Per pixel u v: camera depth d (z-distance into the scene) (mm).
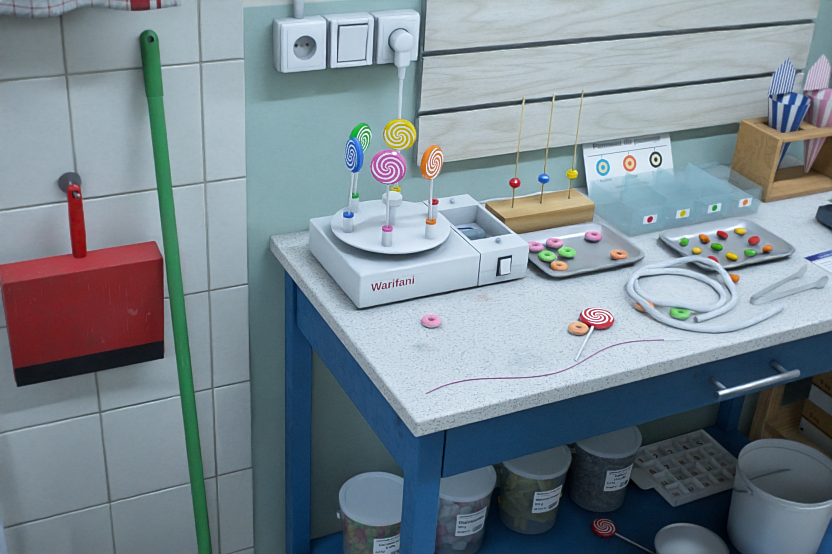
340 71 1786
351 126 1843
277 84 1747
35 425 1828
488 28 1853
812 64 2273
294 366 1944
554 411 1566
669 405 1680
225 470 2055
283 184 1835
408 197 1963
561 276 1783
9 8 1426
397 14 1753
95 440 1894
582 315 1664
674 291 1773
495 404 1468
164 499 2021
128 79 1628
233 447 2038
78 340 1736
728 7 2072
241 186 1796
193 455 1803
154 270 1717
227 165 1767
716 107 2177
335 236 1733
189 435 1791
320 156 1843
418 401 1457
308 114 1796
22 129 1590
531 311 1688
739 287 1799
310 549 2187
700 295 1766
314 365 2043
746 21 2109
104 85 1615
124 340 1778
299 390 1975
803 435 2632
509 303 1706
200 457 1812
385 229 1649
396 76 1838
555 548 2231
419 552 1575
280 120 1778
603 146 2104
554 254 1837
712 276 1828
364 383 1646
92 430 1881
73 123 1620
